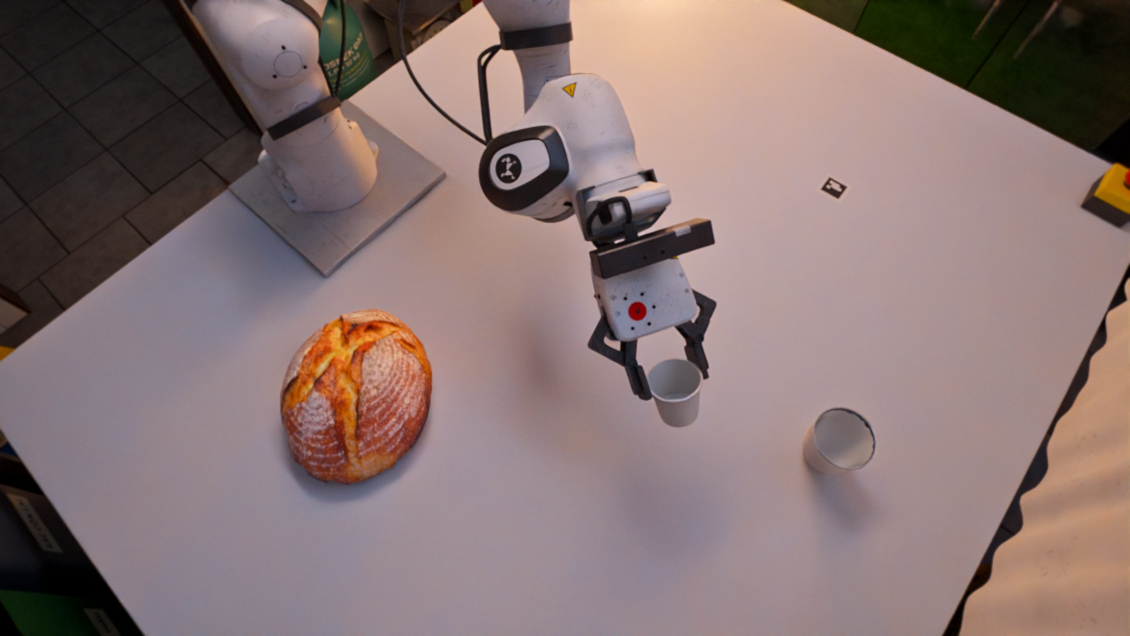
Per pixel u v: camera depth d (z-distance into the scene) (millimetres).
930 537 776
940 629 727
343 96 1831
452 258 986
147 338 932
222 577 773
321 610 753
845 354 894
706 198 1029
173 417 872
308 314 945
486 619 745
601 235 630
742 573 762
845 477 813
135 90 2205
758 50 1191
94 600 1045
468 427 857
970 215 1002
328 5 1696
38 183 2015
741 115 1113
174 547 790
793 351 898
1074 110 1299
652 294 651
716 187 1039
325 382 773
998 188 1026
